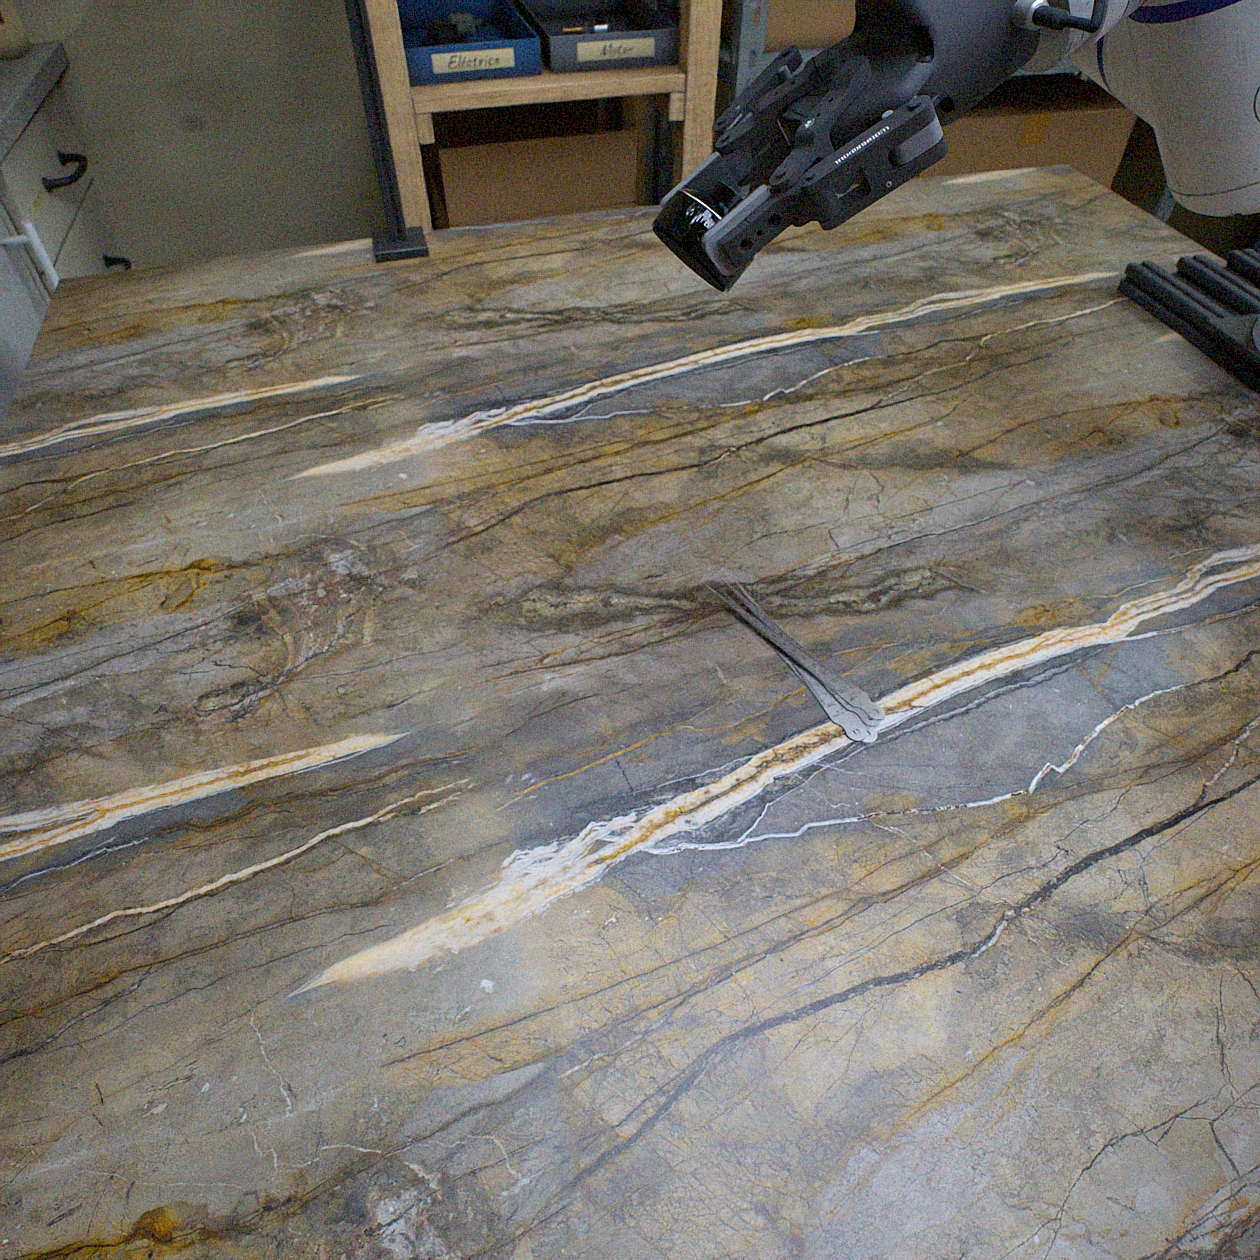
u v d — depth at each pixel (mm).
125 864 455
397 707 526
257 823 472
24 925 431
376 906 440
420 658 553
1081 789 487
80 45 1251
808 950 425
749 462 692
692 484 673
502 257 943
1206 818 474
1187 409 748
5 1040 393
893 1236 344
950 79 357
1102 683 539
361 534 633
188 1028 398
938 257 948
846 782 491
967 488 671
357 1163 362
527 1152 365
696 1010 406
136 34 1260
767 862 457
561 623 574
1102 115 1394
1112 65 468
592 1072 387
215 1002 407
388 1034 398
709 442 711
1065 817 475
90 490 669
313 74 1362
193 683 539
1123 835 467
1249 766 497
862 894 445
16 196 1057
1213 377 785
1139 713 523
